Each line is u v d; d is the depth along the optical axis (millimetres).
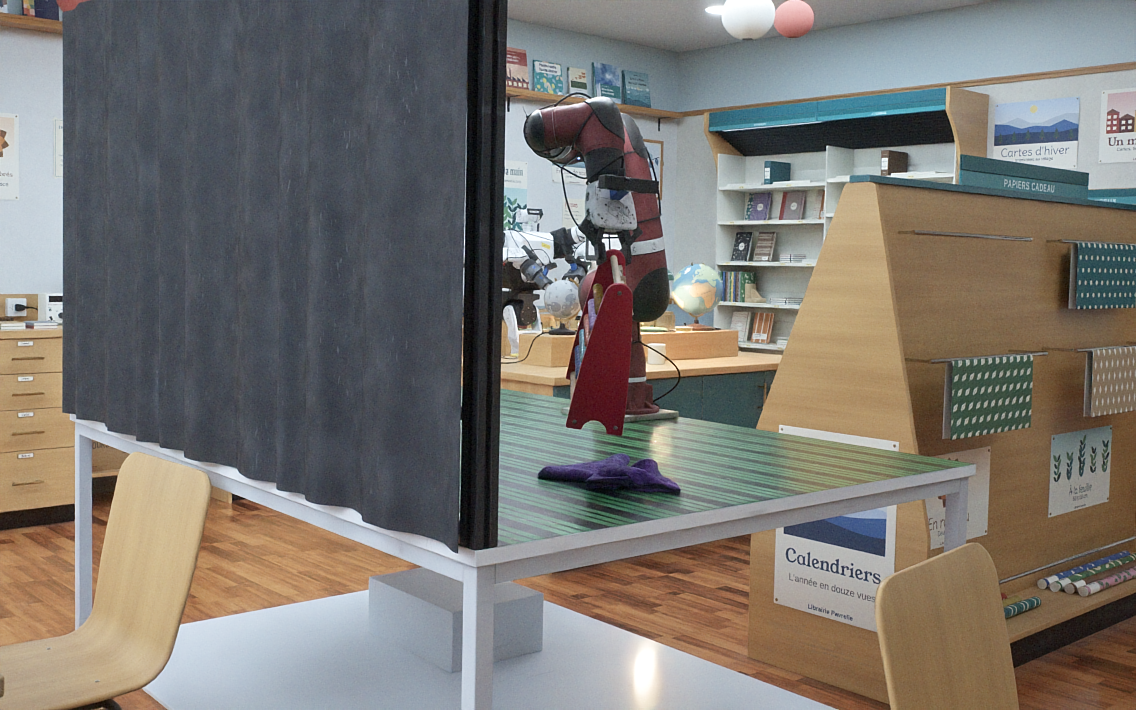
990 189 3826
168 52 2413
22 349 5191
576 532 1771
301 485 2017
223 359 2265
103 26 2737
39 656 2312
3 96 5684
